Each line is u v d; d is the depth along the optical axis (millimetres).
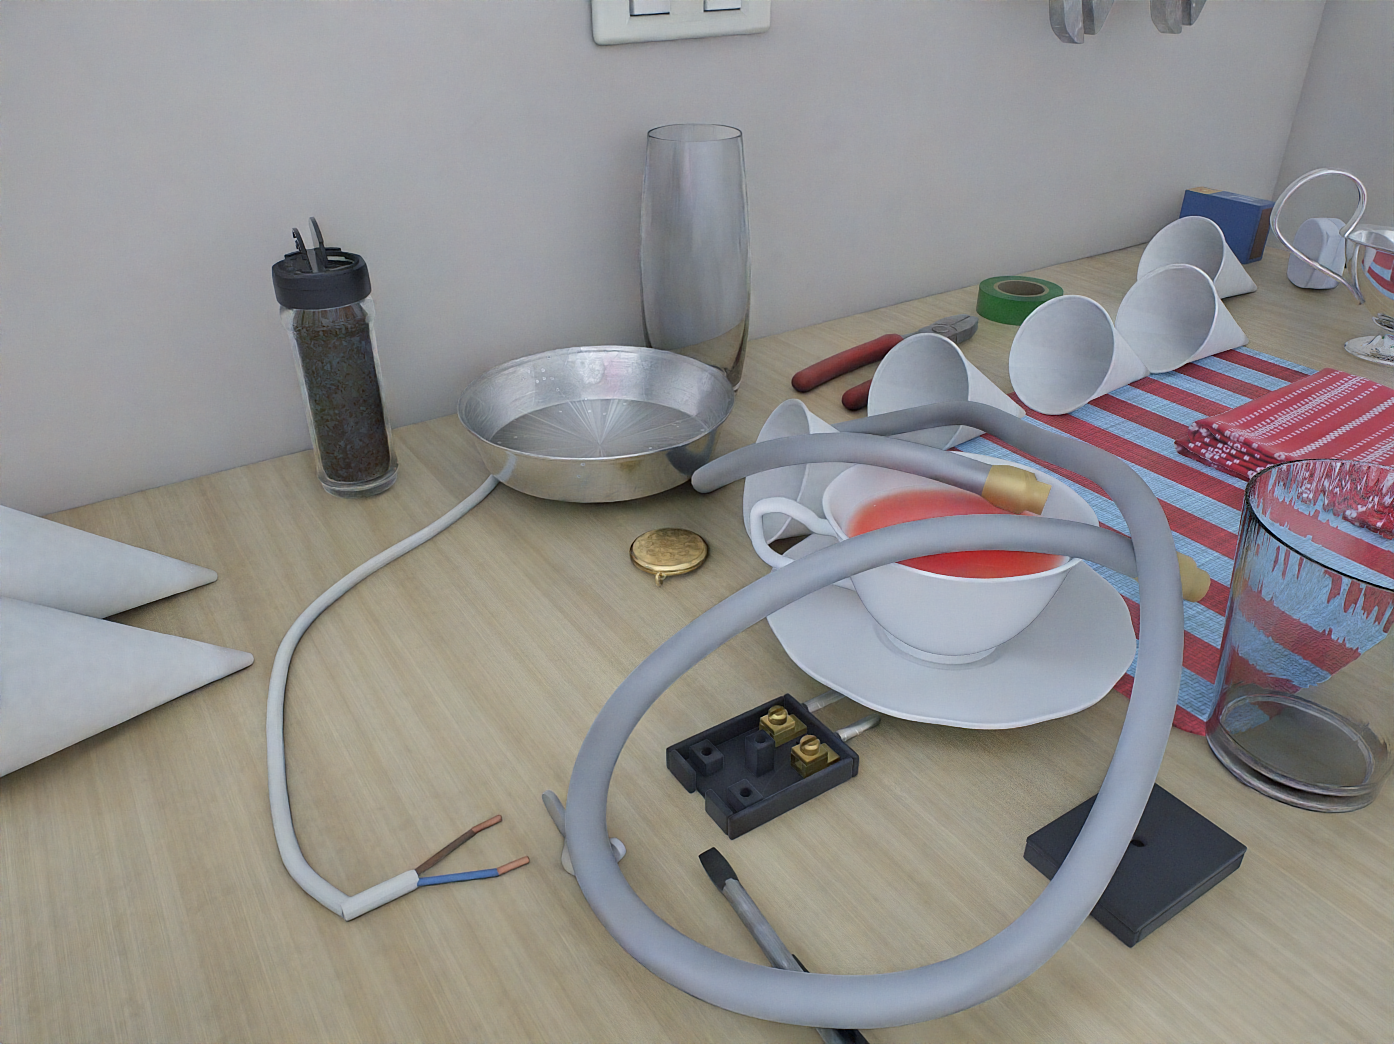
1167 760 379
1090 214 906
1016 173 834
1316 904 324
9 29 451
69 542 433
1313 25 967
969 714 379
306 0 508
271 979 304
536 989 300
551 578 485
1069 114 838
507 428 598
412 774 375
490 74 572
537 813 359
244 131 518
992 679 406
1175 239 811
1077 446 428
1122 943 312
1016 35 771
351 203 561
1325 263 817
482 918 322
